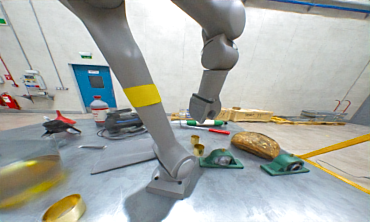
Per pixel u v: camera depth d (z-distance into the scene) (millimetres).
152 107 137
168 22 2576
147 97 126
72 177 240
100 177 243
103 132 503
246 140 379
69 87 2997
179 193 192
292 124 3070
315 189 235
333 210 192
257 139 365
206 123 647
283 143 1801
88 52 2660
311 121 3255
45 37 2520
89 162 292
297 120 3101
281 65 3184
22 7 2290
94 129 536
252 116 3035
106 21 97
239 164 295
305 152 1531
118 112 482
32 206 179
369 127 3140
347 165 1267
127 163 283
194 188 225
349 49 3141
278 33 2840
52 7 2324
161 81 3114
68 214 148
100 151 346
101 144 391
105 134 481
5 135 431
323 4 2560
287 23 2764
